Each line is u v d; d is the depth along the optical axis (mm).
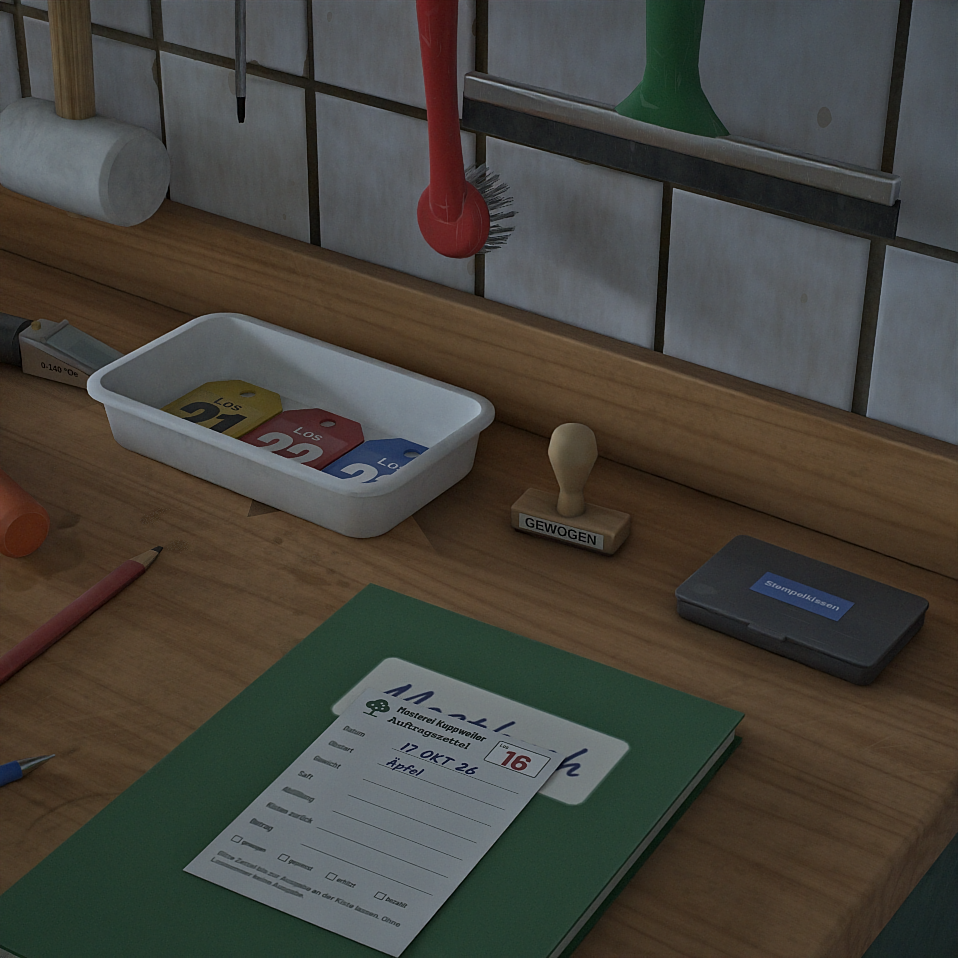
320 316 1287
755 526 1138
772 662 1028
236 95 1190
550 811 902
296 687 979
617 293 1172
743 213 1100
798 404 1113
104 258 1383
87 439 1215
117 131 1259
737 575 1067
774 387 1136
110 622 1052
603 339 1178
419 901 851
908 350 1076
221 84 1284
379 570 1096
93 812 924
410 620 1028
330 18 1210
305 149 1267
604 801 909
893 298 1068
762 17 1045
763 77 1059
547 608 1067
